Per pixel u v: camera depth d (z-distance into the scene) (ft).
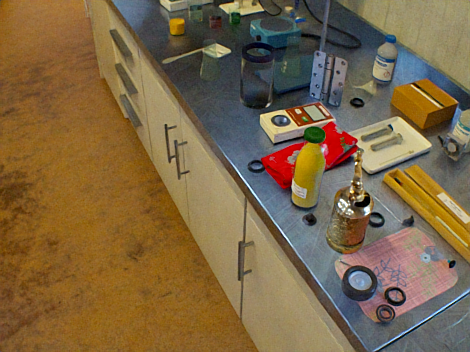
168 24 4.996
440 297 2.498
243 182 3.212
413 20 4.152
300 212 2.987
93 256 6.311
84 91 9.340
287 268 3.425
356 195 2.505
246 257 4.257
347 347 2.880
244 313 4.938
